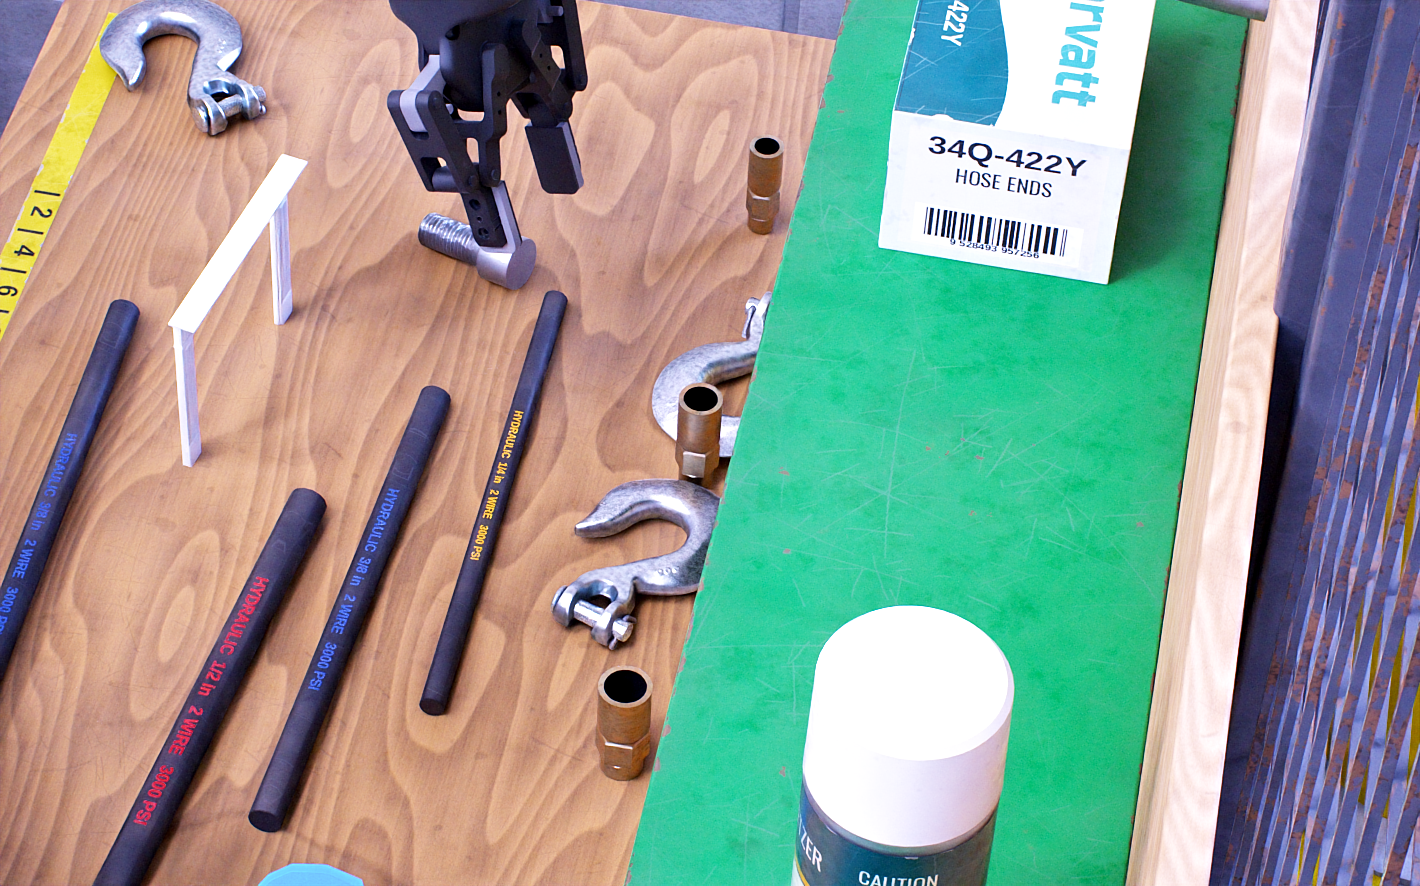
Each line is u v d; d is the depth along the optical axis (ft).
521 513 6.970
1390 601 3.301
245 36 7.784
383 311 7.290
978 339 5.559
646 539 6.942
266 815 6.437
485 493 6.950
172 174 7.509
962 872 4.378
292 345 7.220
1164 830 3.993
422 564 6.878
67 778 6.525
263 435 7.066
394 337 7.246
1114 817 4.997
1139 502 5.364
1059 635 5.196
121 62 7.647
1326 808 3.511
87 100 7.635
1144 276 5.661
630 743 6.506
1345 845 3.284
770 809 4.979
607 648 6.770
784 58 7.817
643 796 6.558
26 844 6.430
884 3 6.036
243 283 7.322
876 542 5.291
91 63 7.708
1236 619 4.187
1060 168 5.502
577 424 7.121
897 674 4.269
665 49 7.818
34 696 6.639
